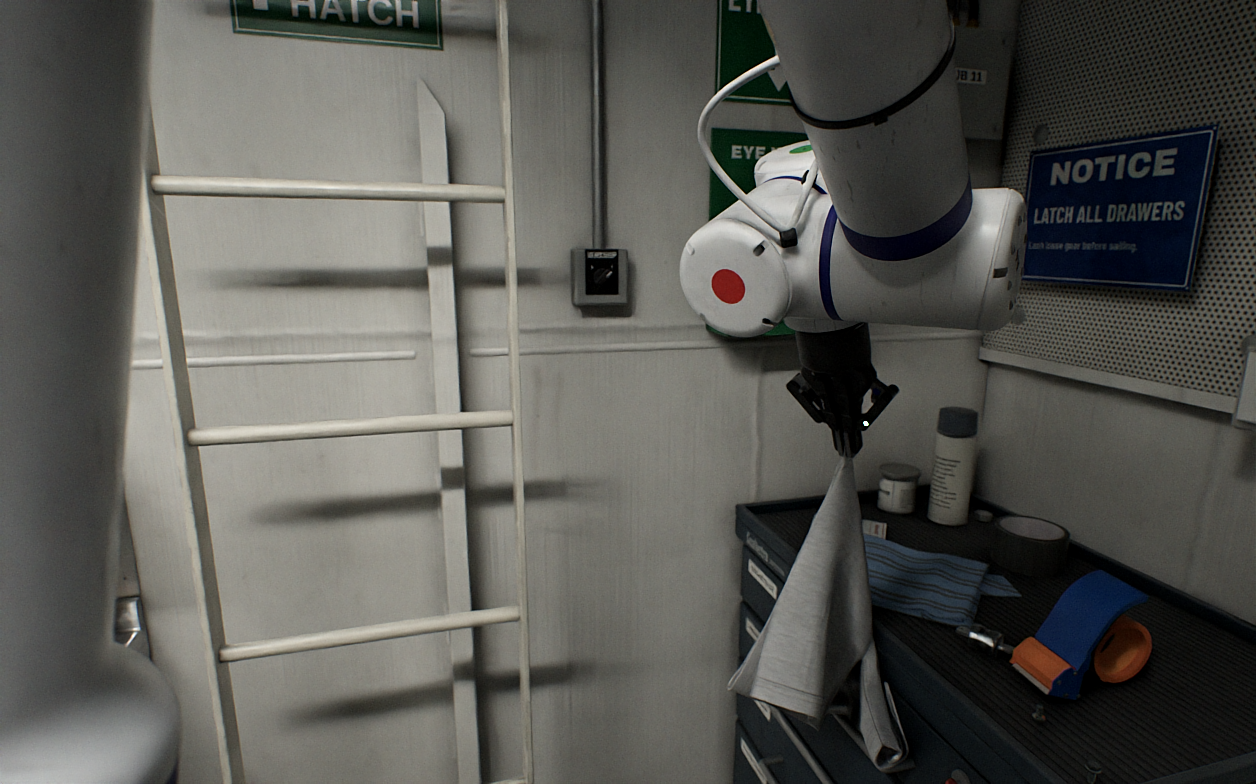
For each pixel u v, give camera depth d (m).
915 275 0.483
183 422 0.822
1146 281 0.983
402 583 1.123
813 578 0.797
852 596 0.836
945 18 0.351
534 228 1.065
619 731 1.303
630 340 1.147
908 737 0.813
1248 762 0.640
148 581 1.014
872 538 1.119
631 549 1.229
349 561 1.092
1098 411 1.148
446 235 0.984
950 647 0.849
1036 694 0.762
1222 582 0.978
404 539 1.109
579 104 1.046
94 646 0.205
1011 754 0.659
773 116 1.136
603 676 1.268
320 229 0.981
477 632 1.179
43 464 0.179
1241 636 0.879
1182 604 0.948
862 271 0.508
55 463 0.183
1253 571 0.939
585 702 1.268
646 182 1.100
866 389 0.745
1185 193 0.926
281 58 0.925
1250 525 0.940
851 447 0.801
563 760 1.281
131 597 1.008
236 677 1.079
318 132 0.956
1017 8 1.222
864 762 0.906
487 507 1.137
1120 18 1.043
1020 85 1.224
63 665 0.193
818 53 0.343
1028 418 1.286
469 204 1.031
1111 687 0.776
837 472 0.815
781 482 1.289
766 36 1.104
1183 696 0.762
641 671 1.289
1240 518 0.951
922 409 1.346
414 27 0.961
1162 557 1.059
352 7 0.935
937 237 0.454
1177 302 0.986
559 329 1.109
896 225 0.441
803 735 1.063
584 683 1.259
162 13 0.879
